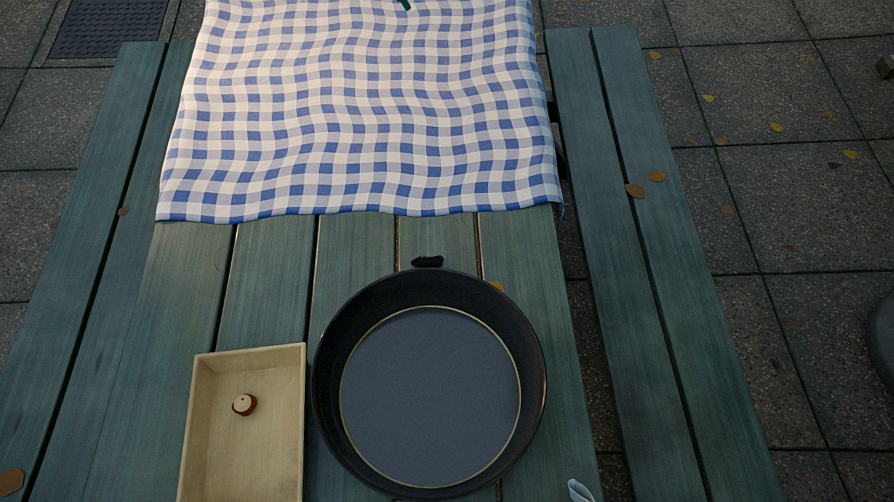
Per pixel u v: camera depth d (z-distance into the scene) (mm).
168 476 863
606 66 1706
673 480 1128
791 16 2458
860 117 2169
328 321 982
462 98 1242
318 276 1027
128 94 1678
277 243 1064
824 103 2208
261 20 1378
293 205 1105
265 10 1396
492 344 951
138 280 1369
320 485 852
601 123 1594
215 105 1235
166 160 1166
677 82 2280
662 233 1411
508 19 1358
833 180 2028
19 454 1177
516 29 1339
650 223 1426
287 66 1299
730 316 1777
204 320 988
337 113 1226
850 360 1704
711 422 1183
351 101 1243
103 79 2339
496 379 921
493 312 952
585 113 1614
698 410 1195
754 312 1783
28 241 1956
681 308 1310
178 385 932
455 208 1096
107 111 1645
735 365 1242
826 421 1618
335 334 911
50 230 1977
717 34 2414
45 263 1397
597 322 1308
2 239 1962
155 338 973
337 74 1285
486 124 1203
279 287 1017
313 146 1180
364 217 1090
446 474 852
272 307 998
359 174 1142
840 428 1609
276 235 1073
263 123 1214
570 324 972
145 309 1001
